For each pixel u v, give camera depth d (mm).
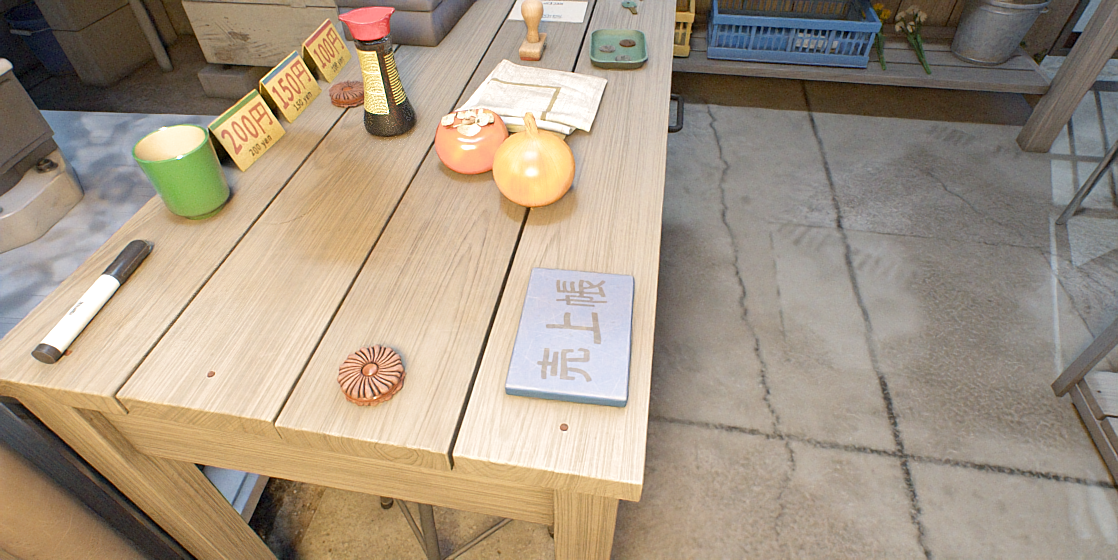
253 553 802
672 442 1219
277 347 489
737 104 2182
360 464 513
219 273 553
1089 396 1205
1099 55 1699
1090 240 1622
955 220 1694
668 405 1281
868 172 1867
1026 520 1090
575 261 554
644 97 770
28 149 794
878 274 1547
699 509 1118
